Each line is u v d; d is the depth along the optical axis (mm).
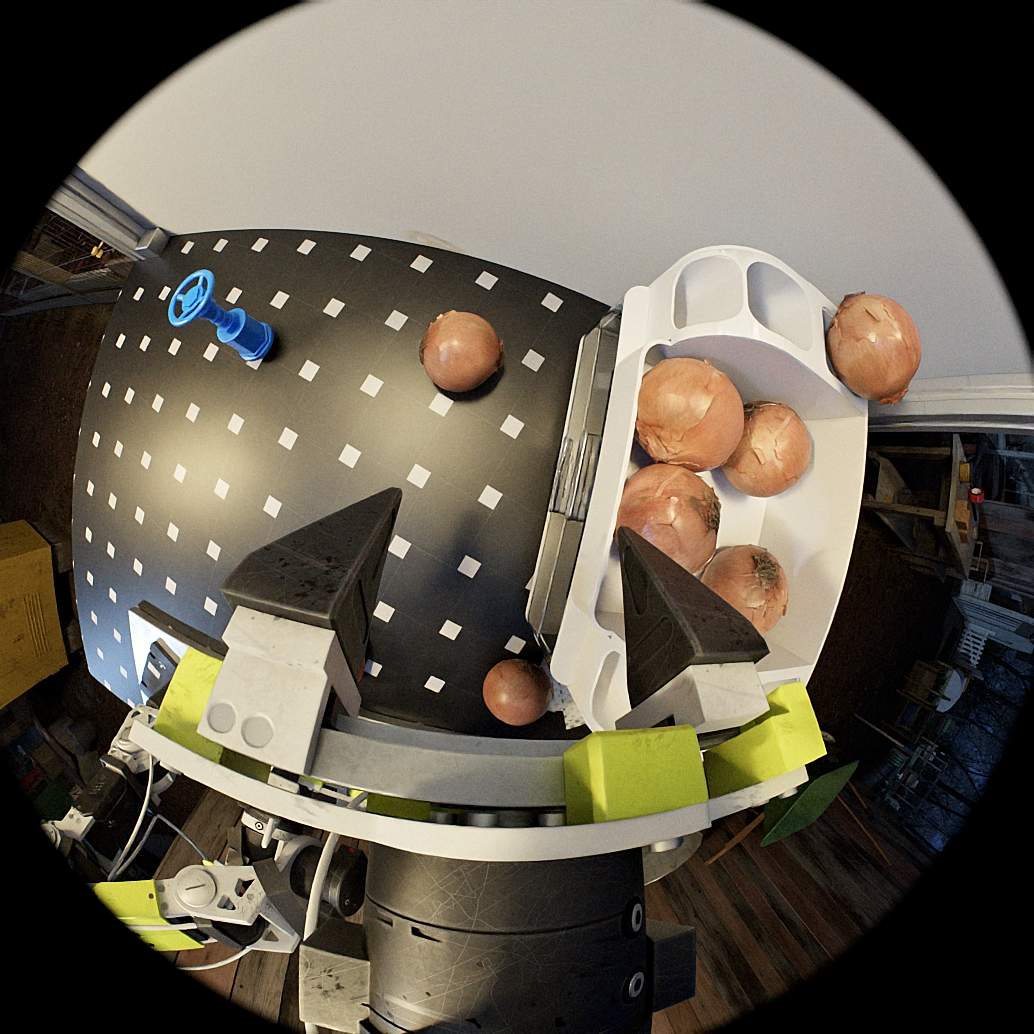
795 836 1287
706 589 90
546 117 118
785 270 134
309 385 315
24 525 665
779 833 1223
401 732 63
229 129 97
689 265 172
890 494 1301
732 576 210
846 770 1248
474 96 107
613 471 209
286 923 102
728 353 172
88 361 858
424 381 331
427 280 315
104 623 301
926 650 2428
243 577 57
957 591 2315
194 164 122
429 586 360
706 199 144
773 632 224
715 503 178
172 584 317
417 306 318
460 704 384
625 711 203
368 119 126
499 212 233
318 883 70
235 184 175
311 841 176
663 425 181
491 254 305
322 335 309
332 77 77
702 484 184
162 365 278
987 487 1815
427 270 313
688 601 83
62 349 769
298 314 301
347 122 126
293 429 319
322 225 274
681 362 173
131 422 279
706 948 583
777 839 1184
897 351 94
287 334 303
